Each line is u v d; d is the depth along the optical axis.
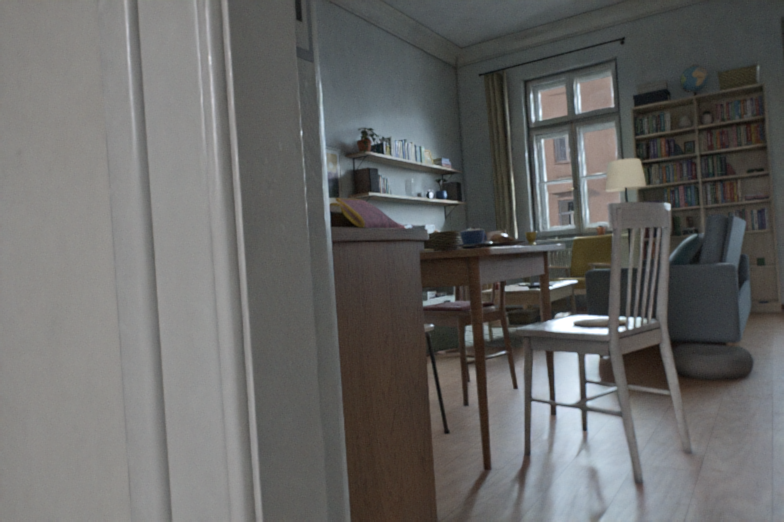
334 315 0.559
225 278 0.437
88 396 0.570
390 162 5.845
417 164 6.083
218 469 0.447
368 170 5.318
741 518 1.501
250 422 0.445
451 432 2.406
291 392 0.477
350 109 5.484
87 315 0.566
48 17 0.587
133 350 0.483
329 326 0.545
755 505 1.568
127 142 0.478
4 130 0.646
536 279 6.940
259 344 0.451
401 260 0.938
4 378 0.666
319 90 0.560
